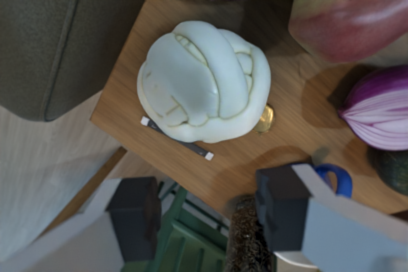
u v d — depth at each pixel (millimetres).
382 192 293
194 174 359
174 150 342
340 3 145
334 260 52
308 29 162
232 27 233
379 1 141
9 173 1576
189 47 189
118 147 1172
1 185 1693
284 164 307
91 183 957
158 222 71
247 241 284
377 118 205
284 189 58
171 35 202
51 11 235
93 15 258
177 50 188
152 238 62
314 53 178
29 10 236
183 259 718
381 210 308
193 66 183
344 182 218
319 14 153
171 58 188
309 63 233
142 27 255
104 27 286
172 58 188
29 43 257
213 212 1264
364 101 193
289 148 292
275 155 302
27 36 253
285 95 256
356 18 143
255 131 286
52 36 254
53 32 251
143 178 68
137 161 1194
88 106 1072
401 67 186
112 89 310
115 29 313
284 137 285
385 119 203
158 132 331
